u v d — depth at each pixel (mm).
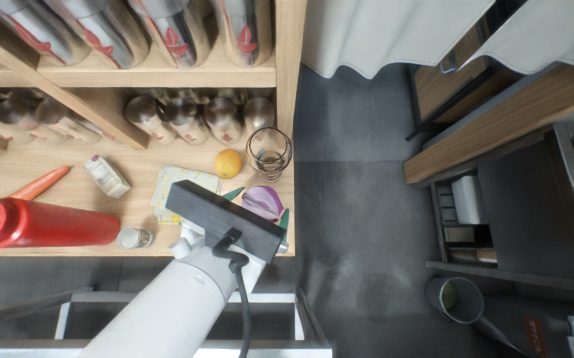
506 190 774
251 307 1147
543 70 733
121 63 300
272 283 1173
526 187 711
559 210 628
